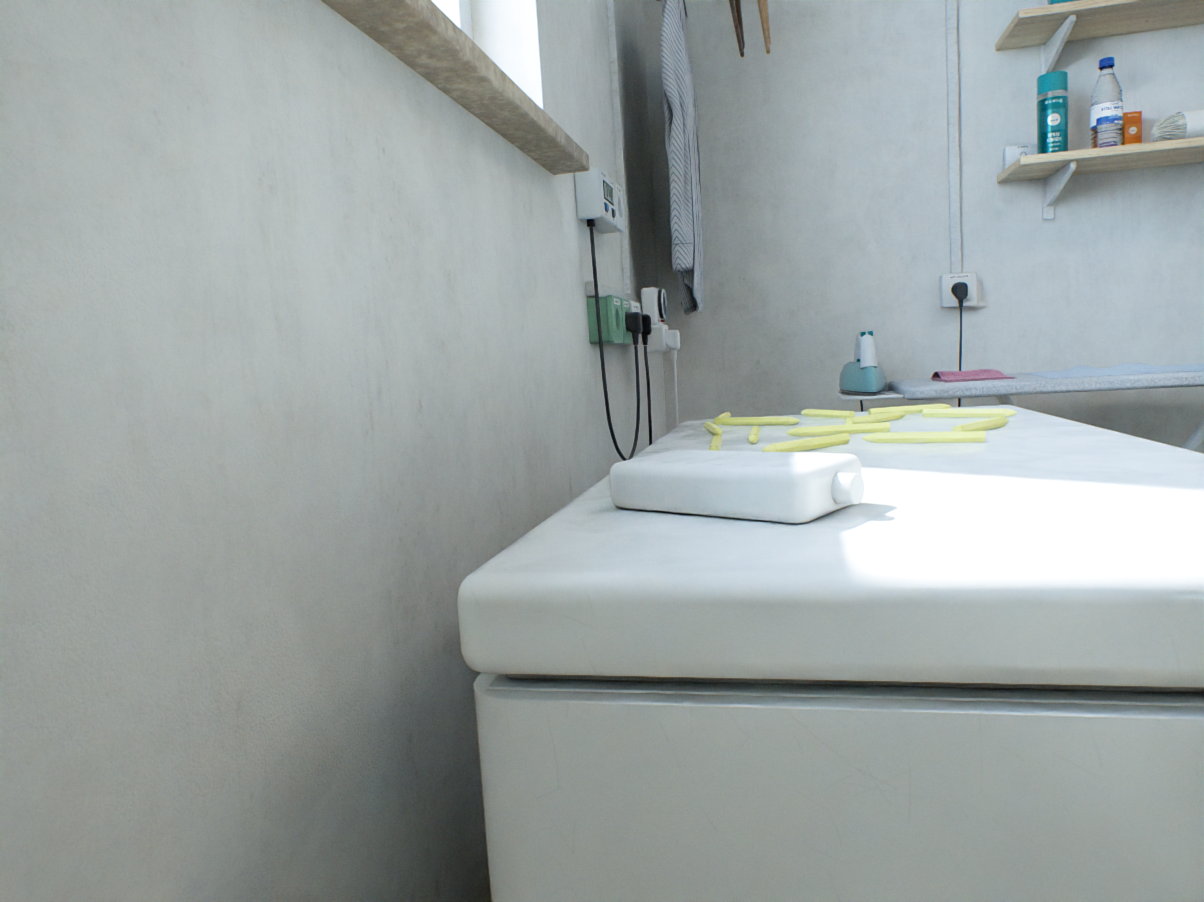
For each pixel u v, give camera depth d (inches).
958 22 82.36
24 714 14.63
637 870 17.05
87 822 15.82
